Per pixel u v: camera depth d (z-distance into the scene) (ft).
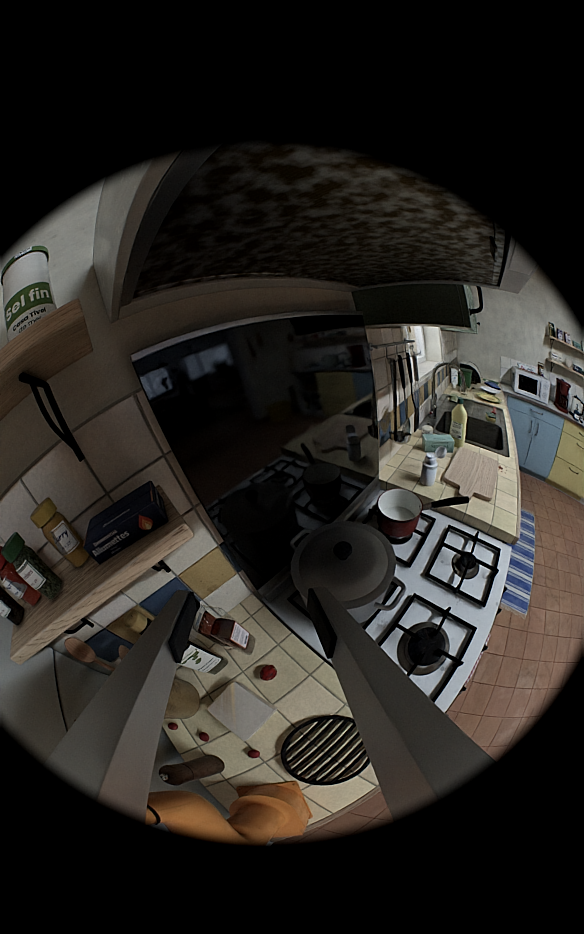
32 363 0.319
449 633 1.088
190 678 1.294
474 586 1.257
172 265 0.424
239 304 0.973
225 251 0.442
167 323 0.811
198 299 0.835
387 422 2.403
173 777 0.331
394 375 1.841
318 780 0.446
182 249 0.344
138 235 0.182
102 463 0.851
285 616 1.741
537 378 2.419
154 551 0.692
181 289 0.646
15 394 0.378
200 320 0.900
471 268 0.330
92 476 0.834
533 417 3.181
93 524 0.720
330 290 1.278
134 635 1.219
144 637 0.165
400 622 1.360
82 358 0.633
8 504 0.544
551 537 2.401
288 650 1.373
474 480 1.904
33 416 0.567
